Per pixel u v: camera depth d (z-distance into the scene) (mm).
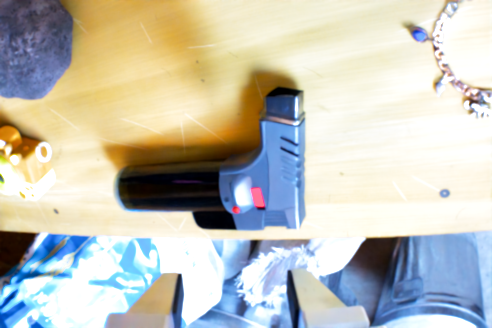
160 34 269
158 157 335
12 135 368
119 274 697
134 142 335
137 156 343
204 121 298
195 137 310
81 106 334
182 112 301
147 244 697
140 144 334
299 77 253
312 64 245
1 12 224
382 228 297
